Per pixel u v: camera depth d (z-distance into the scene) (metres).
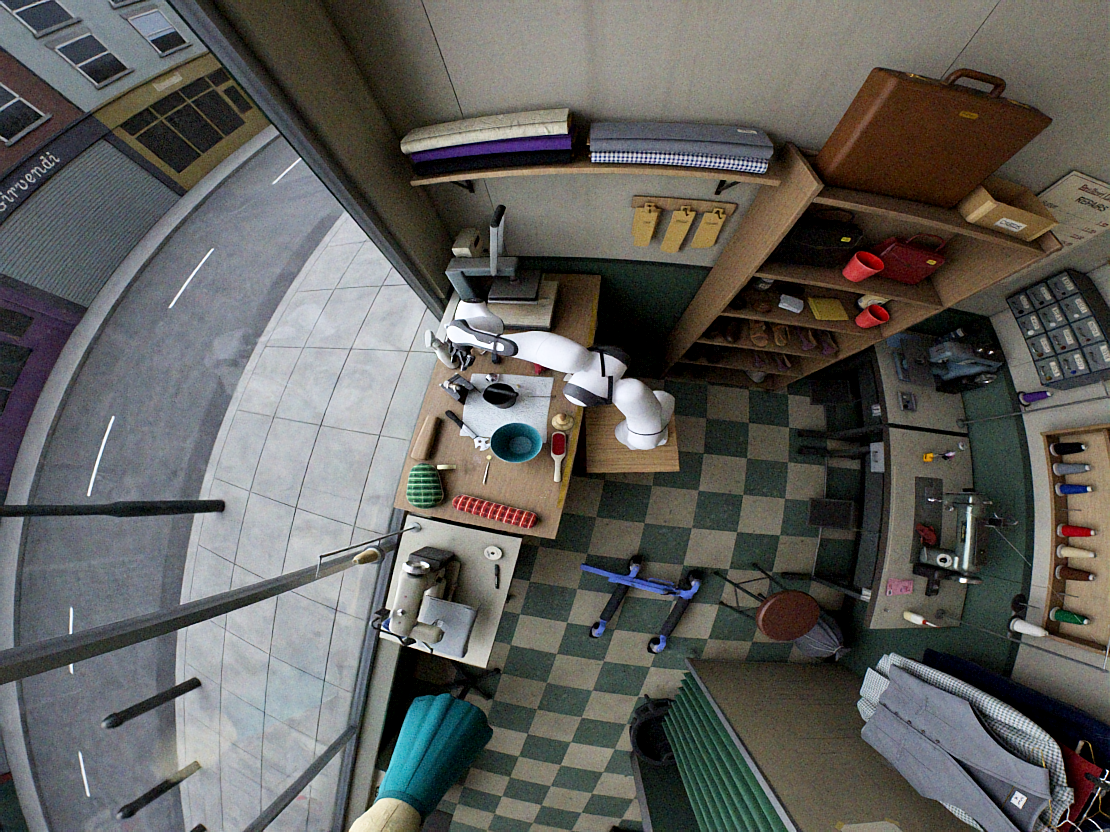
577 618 1.690
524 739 1.419
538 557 1.871
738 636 1.436
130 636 0.353
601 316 1.853
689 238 1.051
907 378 1.043
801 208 0.553
